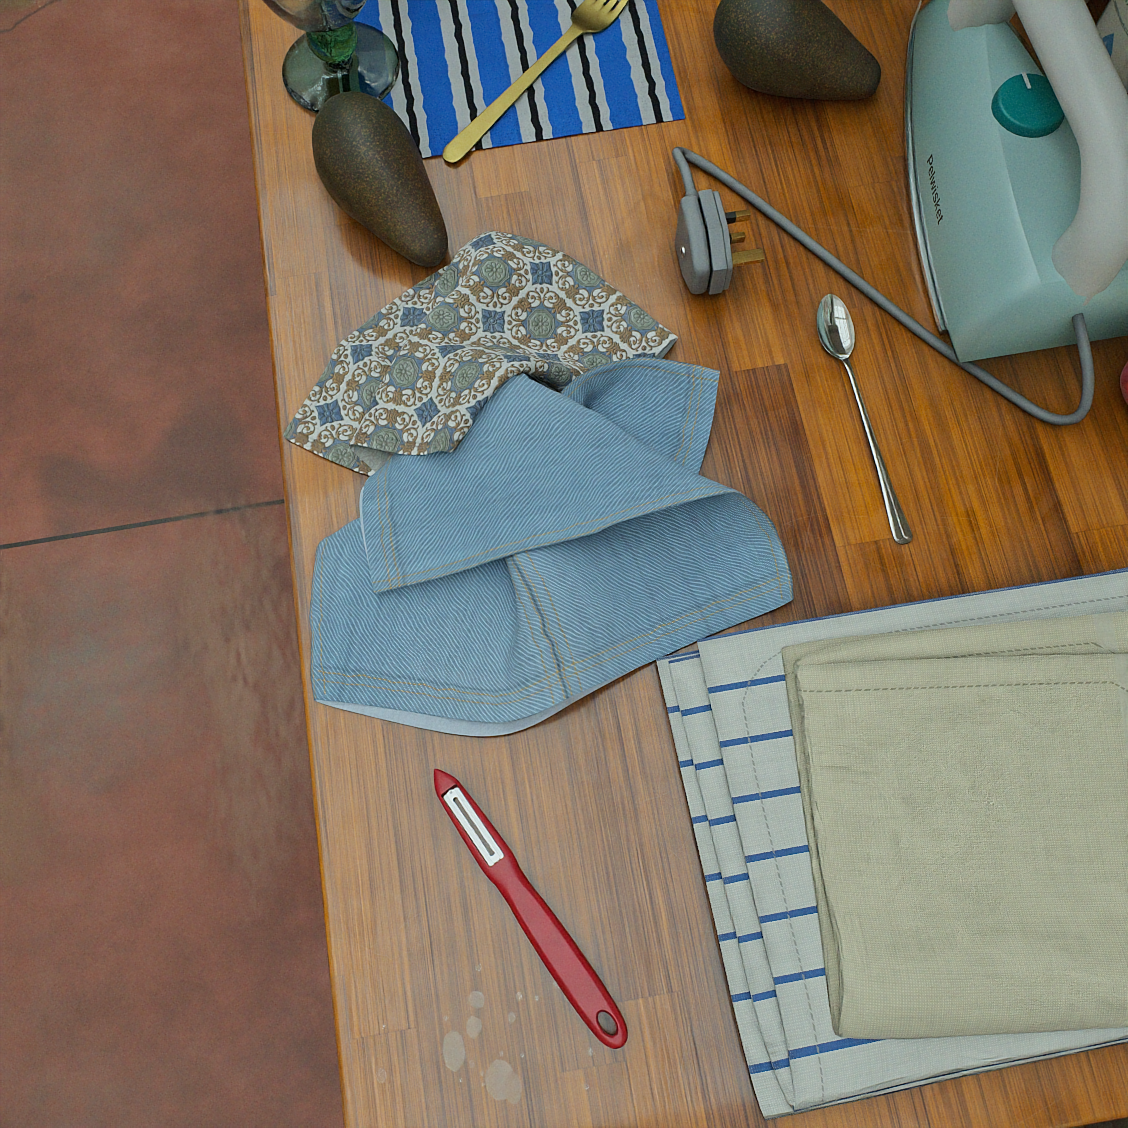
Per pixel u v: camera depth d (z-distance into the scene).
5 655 1.572
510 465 0.620
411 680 0.617
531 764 0.603
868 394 0.671
